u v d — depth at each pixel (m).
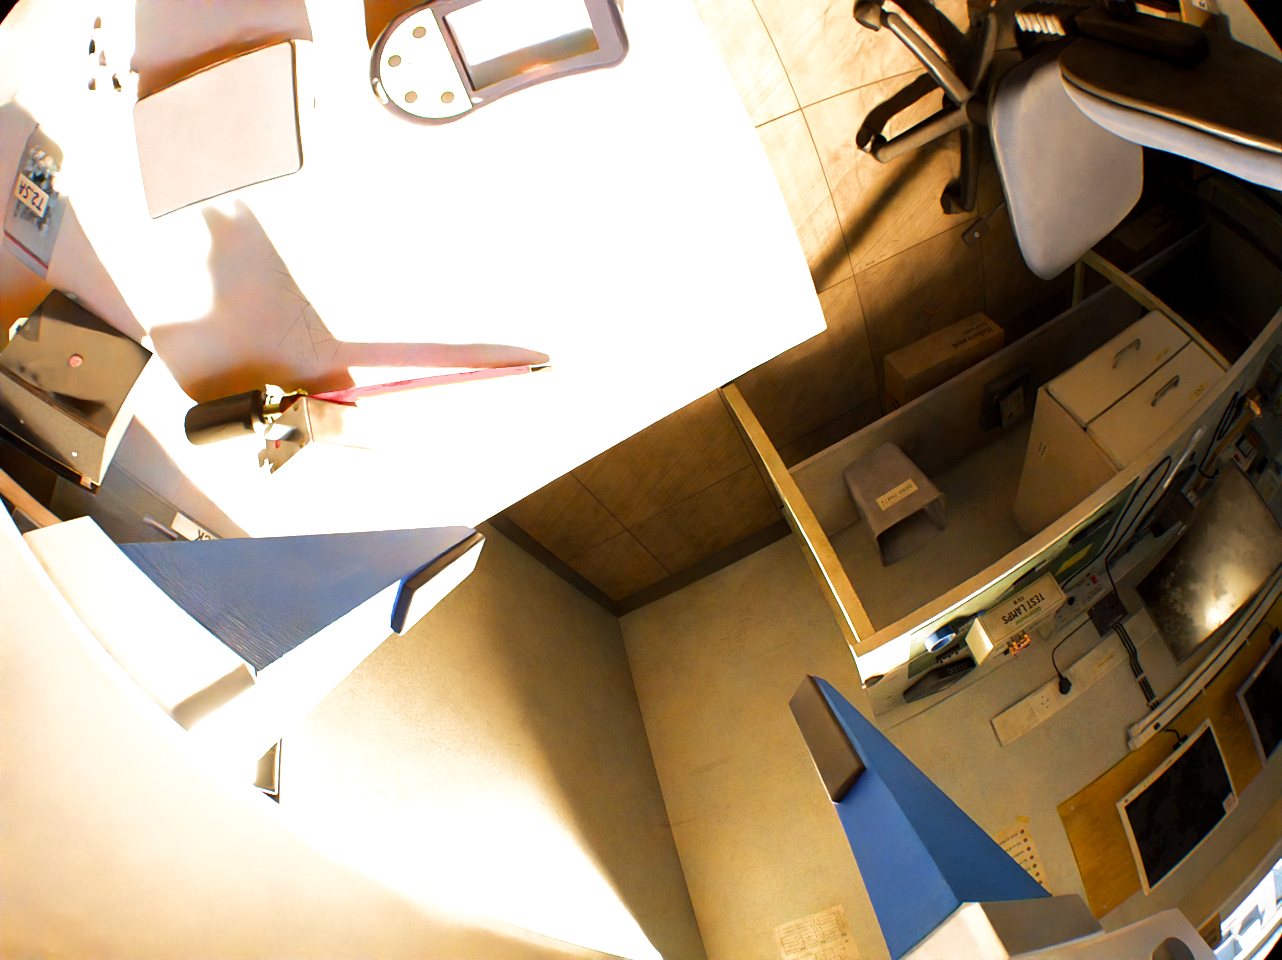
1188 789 0.527
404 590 0.064
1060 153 0.482
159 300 0.190
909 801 0.057
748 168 0.232
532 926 0.690
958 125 0.726
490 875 0.700
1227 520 0.597
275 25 0.117
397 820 0.617
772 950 1.000
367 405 0.286
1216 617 0.620
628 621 1.875
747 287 0.287
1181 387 0.629
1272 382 0.548
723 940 1.077
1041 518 1.075
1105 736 0.861
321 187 0.188
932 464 1.430
